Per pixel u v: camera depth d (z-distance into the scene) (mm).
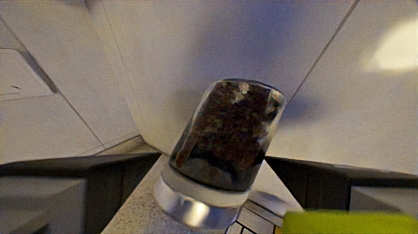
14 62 169
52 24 183
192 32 141
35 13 169
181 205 65
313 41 99
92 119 284
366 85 98
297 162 62
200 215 63
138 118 352
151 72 214
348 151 131
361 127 114
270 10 101
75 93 240
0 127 189
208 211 64
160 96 241
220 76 155
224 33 126
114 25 195
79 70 229
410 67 83
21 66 174
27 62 177
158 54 184
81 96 249
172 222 241
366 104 104
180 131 278
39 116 216
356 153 129
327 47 97
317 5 88
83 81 241
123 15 176
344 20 86
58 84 216
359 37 87
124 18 178
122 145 365
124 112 338
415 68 82
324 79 108
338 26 88
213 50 141
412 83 86
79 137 280
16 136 206
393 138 108
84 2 197
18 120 200
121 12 174
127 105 336
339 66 99
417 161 108
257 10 104
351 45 90
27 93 189
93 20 213
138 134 414
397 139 107
